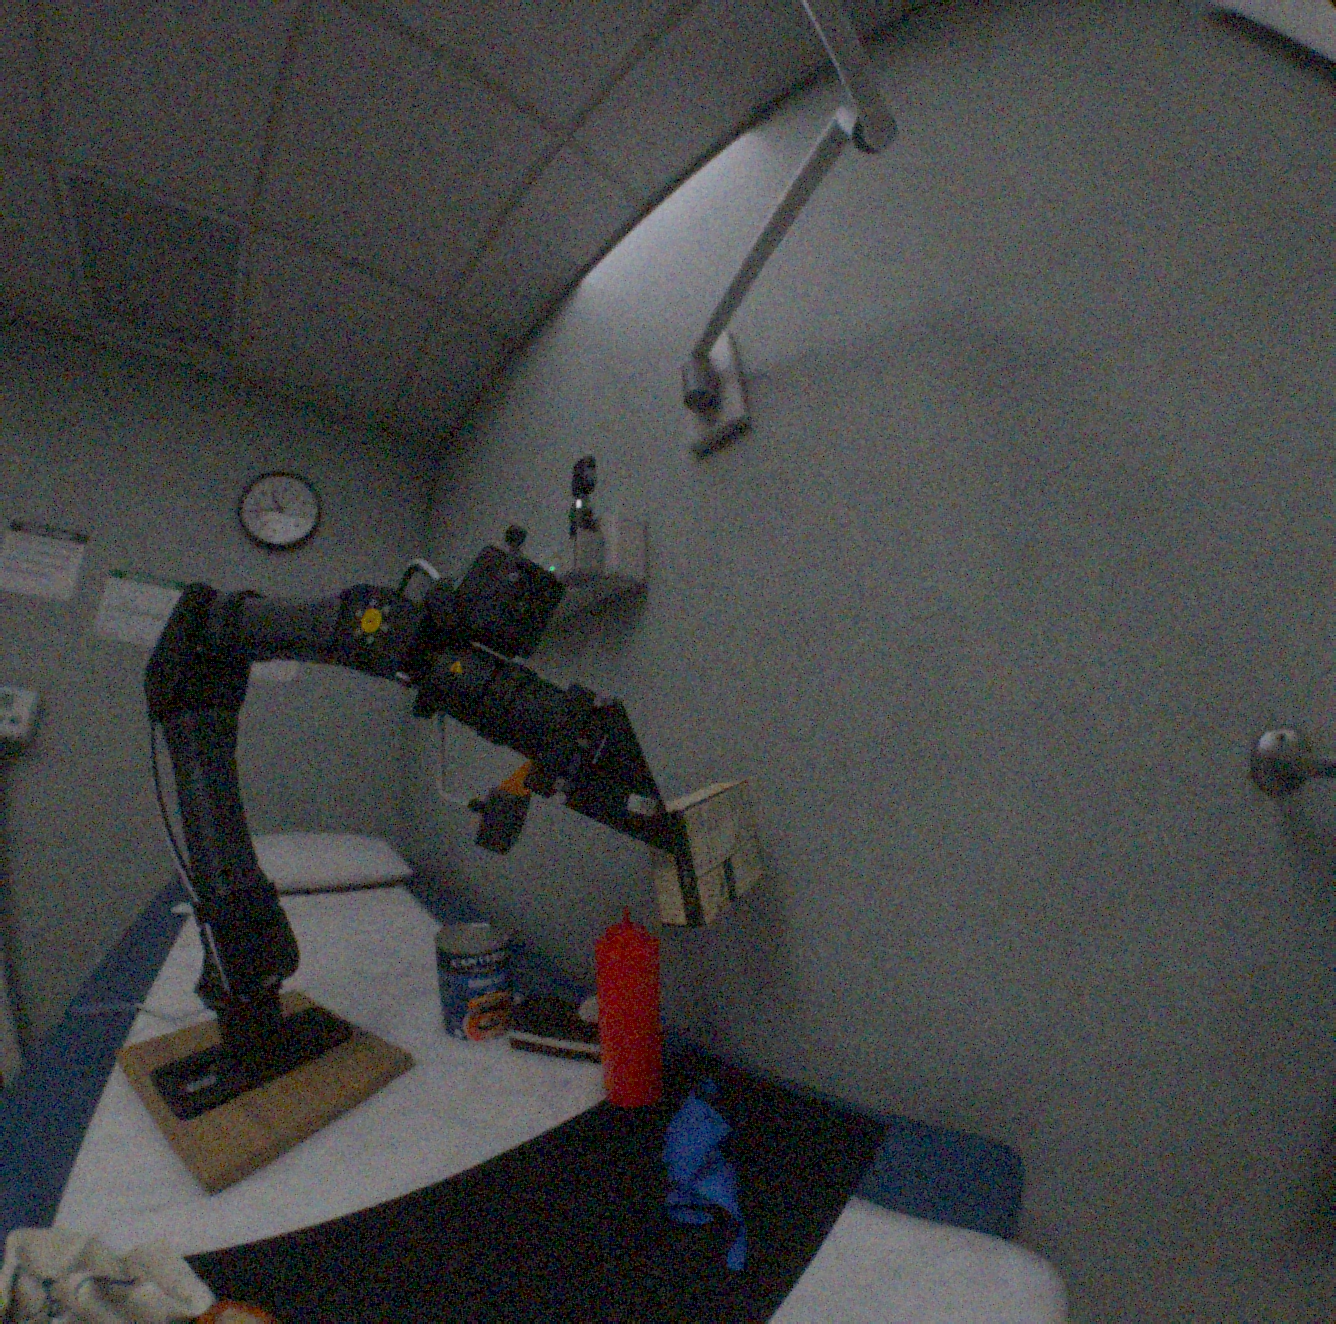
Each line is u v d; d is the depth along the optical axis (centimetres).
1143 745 19.4
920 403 33.4
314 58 28.3
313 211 60.4
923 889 29.2
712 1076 31.0
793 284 45.1
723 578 48.6
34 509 55.1
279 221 59.3
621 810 27.0
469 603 28.9
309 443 124.8
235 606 28.2
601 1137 23.4
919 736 31.7
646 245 74.2
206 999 19.7
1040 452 25.8
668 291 64.9
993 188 25.5
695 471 53.9
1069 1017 18.6
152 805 77.6
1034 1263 7.1
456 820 96.9
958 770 29.0
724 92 48.9
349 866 76.9
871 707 35.0
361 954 50.4
